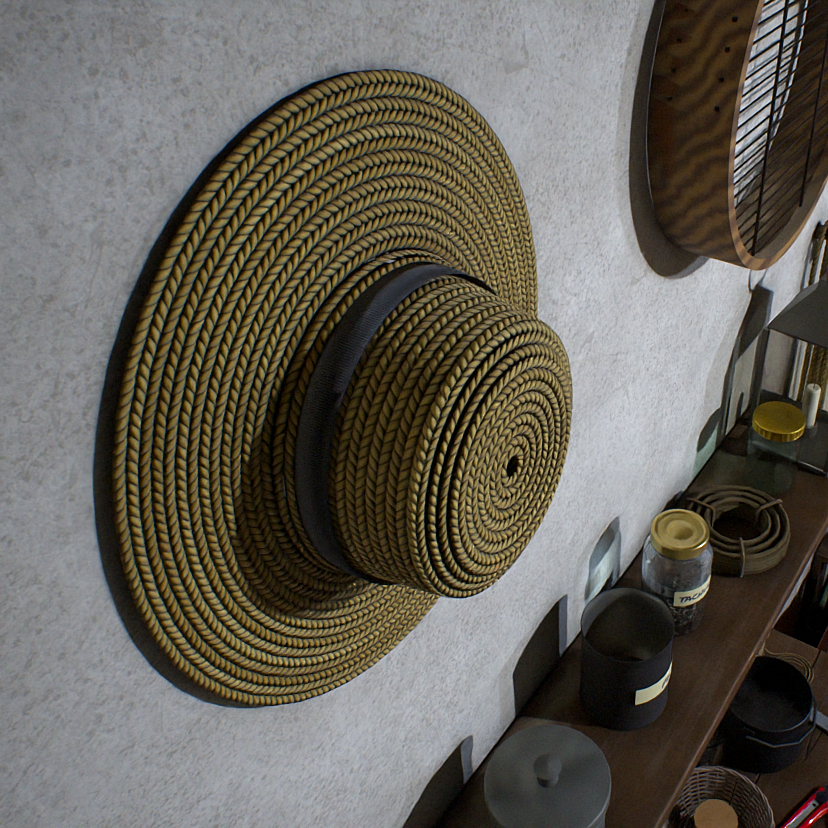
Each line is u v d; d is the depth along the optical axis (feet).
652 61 2.687
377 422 1.693
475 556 1.869
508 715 3.384
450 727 2.986
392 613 2.337
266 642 1.944
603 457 3.360
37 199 1.273
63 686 1.585
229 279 1.560
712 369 4.139
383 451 1.688
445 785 3.102
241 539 1.770
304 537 1.861
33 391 1.361
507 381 1.761
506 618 3.085
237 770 2.085
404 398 1.681
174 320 1.495
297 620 1.999
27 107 1.222
